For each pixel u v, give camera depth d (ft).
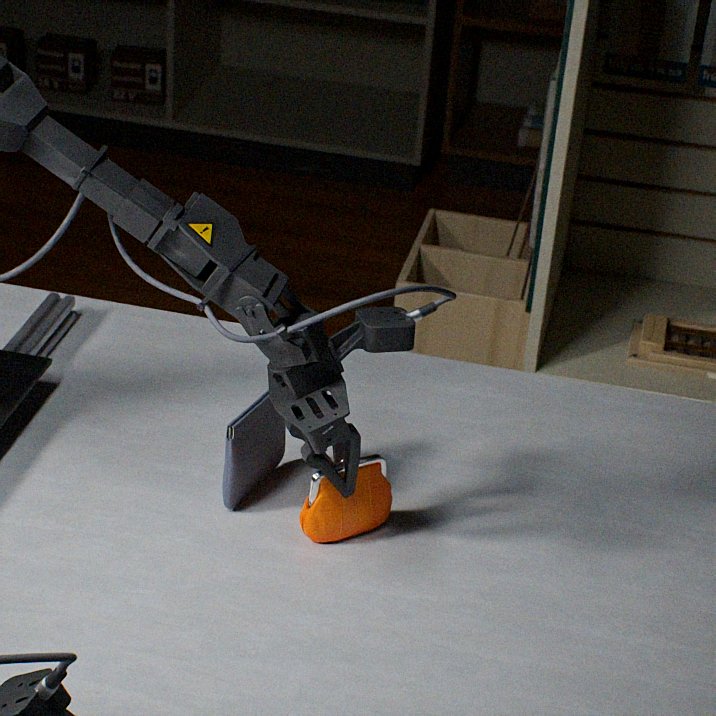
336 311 4.879
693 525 5.590
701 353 8.421
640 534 5.525
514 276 9.492
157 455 5.725
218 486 5.592
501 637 5.025
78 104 14.900
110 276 12.970
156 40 15.999
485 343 9.184
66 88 15.081
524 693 4.821
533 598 5.196
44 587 5.081
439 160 15.310
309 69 15.813
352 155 14.506
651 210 9.033
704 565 5.405
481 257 9.481
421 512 5.544
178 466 5.677
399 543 5.389
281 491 5.592
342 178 14.732
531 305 8.198
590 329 8.684
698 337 8.540
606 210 9.085
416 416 6.051
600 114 8.850
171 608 5.035
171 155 14.972
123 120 14.804
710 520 5.622
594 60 8.731
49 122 4.927
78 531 5.330
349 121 15.004
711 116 8.736
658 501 5.696
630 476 5.814
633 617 5.152
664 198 8.988
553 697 4.815
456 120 14.878
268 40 15.767
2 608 4.985
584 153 8.965
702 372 8.321
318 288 13.035
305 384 5.112
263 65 15.890
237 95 15.346
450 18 14.739
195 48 15.048
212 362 6.278
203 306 4.955
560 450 5.924
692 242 9.069
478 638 5.014
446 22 14.535
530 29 14.030
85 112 14.845
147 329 6.457
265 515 5.470
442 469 5.770
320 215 14.155
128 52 14.937
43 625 4.932
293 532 5.401
